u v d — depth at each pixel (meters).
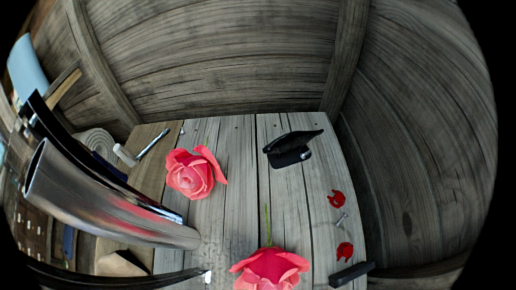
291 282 0.149
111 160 0.423
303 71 0.338
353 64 0.261
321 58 0.303
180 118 0.465
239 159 0.312
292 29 0.260
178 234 0.157
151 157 0.333
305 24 0.247
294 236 0.213
